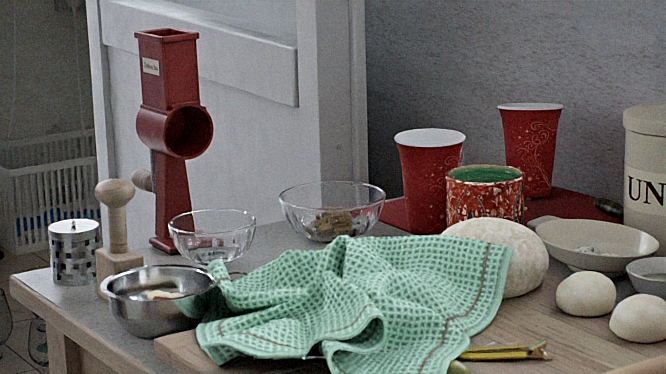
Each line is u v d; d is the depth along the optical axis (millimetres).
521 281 1399
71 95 4643
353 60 1995
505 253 1381
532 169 1788
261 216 2223
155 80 1616
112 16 2573
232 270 1578
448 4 2047
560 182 1907
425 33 2103
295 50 2032
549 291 1428
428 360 1225
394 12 2160
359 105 2011
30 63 4549
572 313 1355
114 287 1420
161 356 1326
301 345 1267
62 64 4606
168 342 1323
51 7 4549
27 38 4527
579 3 1821
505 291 1398
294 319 1318
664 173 1541
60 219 4460
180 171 1660
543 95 1907
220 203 2342
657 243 1513
